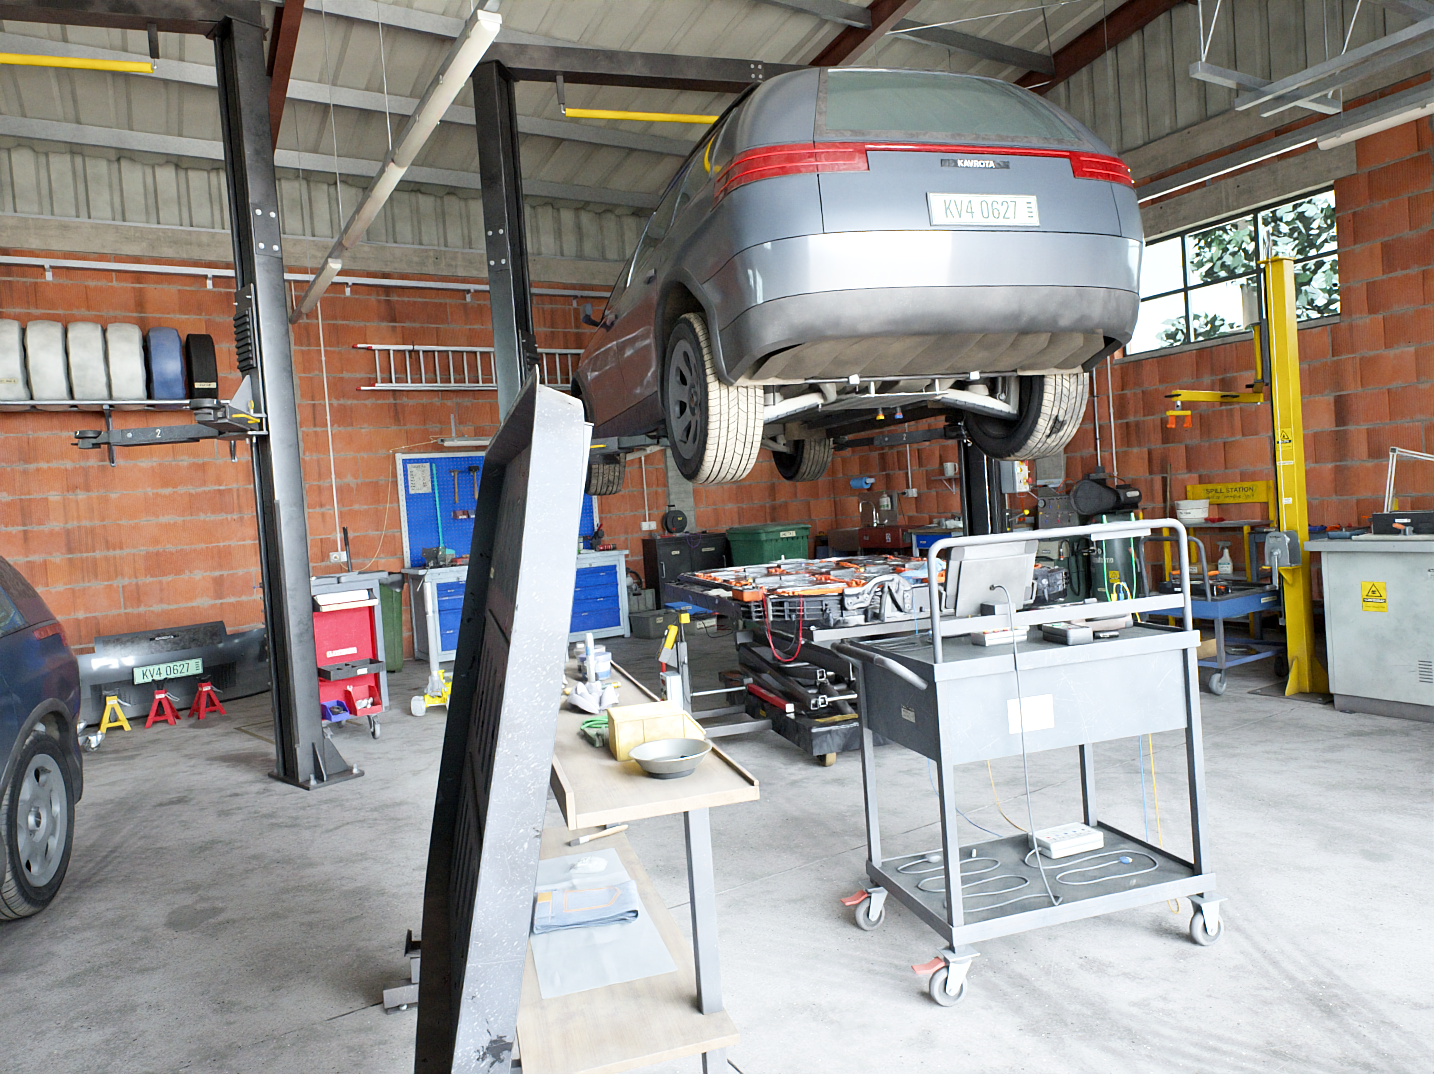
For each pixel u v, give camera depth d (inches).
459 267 368.85
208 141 311.19
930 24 302.83
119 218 316.82
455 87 156.80
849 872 126.68
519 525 82.40
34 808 136.81
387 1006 99.67
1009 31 313.23
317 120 310.42
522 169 359.04
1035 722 95.17
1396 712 181.98
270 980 108.54
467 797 103.72
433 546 360.90
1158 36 306.33
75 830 172.30
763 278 137.40
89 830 171.62
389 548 354.31
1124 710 98.10
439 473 362.52
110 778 208.85
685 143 354.44
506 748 45.18
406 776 191.58
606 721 75.80
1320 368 268.25
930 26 289.16
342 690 223.33
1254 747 169.66
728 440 157.75
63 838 142.51
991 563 95.01
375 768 199.81
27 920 132.02
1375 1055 80.79
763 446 292.86
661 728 65.42
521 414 67.21
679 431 175.31
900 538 385.29
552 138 326.95
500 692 80.36
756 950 106.76
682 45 295.64
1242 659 211.00
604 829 107.01
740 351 144.35
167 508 317.85
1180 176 293.86
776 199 135.92
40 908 132.85
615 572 369.92
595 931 81.12
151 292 316.54
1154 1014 88.85
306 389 340.54
